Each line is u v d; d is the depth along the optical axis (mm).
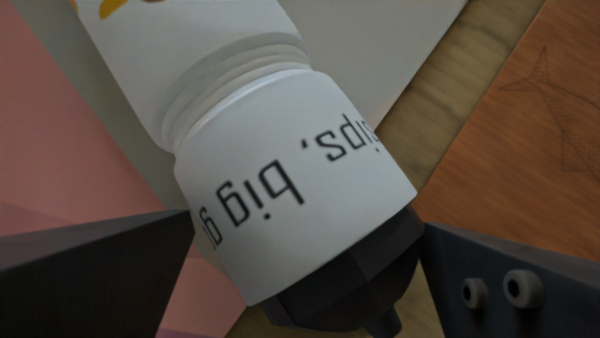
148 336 73
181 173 86
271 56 86
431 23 154
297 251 70
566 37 153
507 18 157
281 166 73
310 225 70
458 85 149
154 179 134
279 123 75
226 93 80
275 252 72
